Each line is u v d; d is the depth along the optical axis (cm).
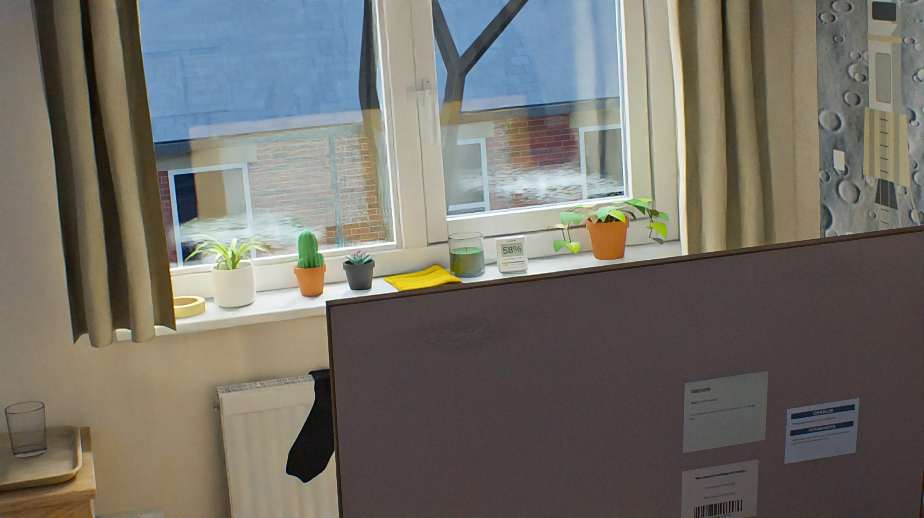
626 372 254.3
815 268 257.0
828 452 270.5
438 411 247.6
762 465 267.8
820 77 345.6
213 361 336.6
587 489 260.1
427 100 354.6
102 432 333.4
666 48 366.5
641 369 254.8
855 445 271.5
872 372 267.2
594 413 255.4
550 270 354.3
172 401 336.0
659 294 250.9
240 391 330.4
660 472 262.8
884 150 322.2
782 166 362.1
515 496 256.8
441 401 247.1
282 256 354.2
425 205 360.4
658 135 370.2
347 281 357.3
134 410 334.3
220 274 337.8
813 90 349.9
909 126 311.5
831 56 339.4
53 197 321.5
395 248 360.3
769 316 257.8
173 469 338.9
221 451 340.9
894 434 273.0
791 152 362.0
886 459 274.4
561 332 248.6
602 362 252.5
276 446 335.1
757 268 254.1
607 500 261.9
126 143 303.6
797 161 361.7
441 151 358.9
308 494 338.6
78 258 315.7
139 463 336.8
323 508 339.9
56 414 330.2
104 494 336.1
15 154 318.0
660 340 253.9
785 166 362.3
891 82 316.1
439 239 362.7
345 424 244.1
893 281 261.9
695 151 344.4
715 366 258.4
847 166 338.4
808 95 352.5
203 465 340.5
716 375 259.1
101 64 298.6
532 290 244.6
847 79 333.7
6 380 326.2
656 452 261.2
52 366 328.0
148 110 308.0
